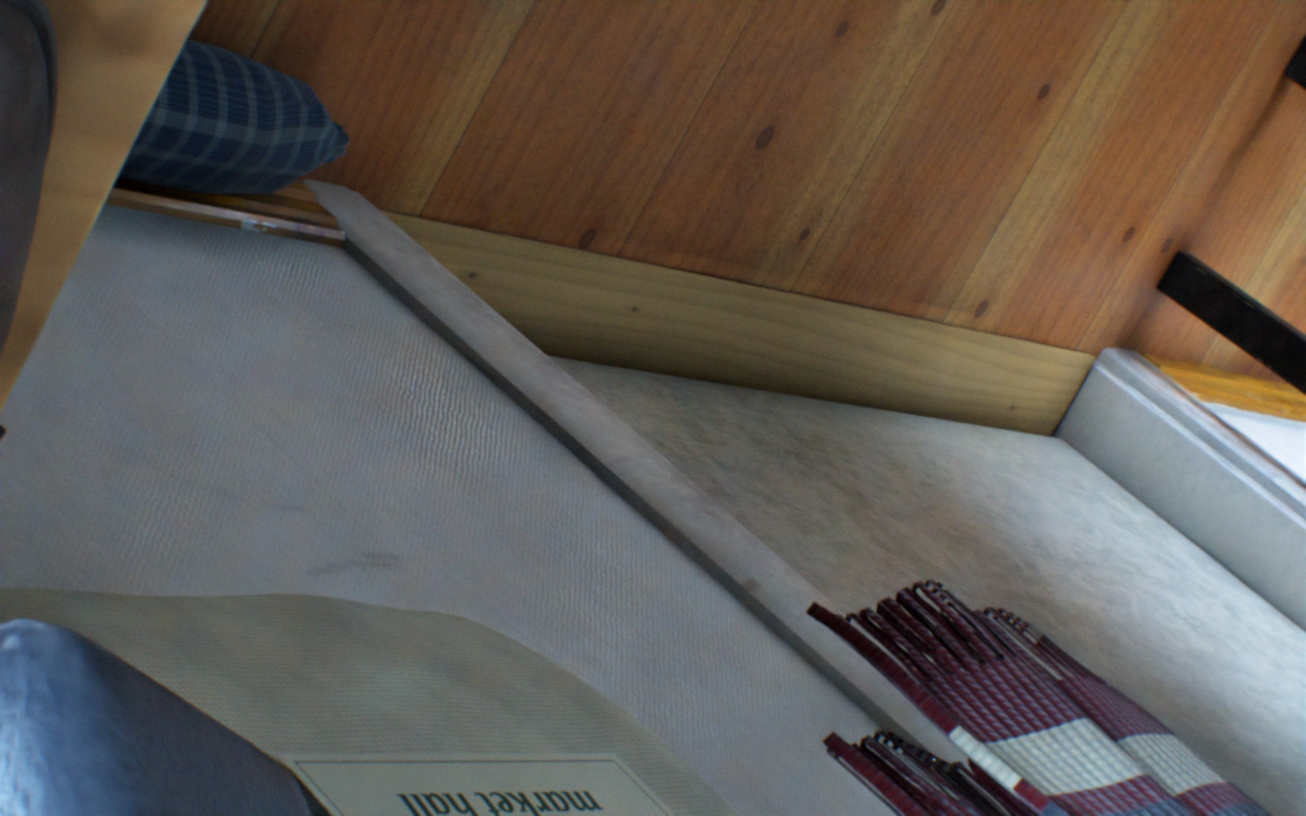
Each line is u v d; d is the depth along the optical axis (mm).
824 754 1597
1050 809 1225
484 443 1753
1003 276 2527
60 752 87
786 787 1535
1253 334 2626
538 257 2144
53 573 1342
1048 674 1380
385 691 1124
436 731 1114
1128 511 2578
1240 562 2569
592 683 1531
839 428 2374
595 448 1806
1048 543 2382
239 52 1876
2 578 1314
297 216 1912
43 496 1405
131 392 1564
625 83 2112
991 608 1412
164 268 1744
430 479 1664
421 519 1608
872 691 1681
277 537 1497
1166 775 1344
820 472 2254
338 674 1121
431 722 1119
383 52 1952
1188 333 2764
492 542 1629
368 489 1608
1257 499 2565
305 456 1605
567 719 1186
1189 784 1345
